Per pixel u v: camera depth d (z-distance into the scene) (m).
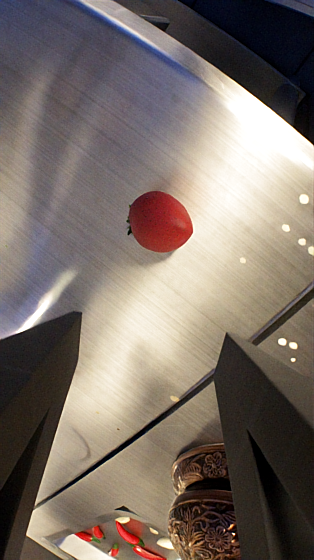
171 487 0.278
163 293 0.182
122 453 0.276
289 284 0.154
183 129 0.138
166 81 0.130
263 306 0.165
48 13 0.130
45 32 0.135
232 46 0.588
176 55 0.131
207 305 0.176
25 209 0.187
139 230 0.141
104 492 0.329
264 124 0.129
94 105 0.145
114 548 0.517
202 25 0.585
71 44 0.135
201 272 0.168
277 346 0.173
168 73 0.129
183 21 0.592
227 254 0.158
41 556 0.550
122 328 0.205
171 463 0.259
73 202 0.174
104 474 0.308
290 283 0.154
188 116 0.135
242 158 0.135
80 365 0.236
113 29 0.126
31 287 0.216
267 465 0.052
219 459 0.217
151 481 0.284
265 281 0.158
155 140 0.144
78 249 0.188
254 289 0.162
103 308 0.202
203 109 0.131
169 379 0.212
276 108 0.355
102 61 0.134
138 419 0.244
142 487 0.295
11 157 0.174
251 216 0.146
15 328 0.243
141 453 0.266
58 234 0.187
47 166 0.169
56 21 0.131
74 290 0.203
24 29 0.137
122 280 0.187
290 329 0.165
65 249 0.191
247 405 0.057
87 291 0.200
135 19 0.143
